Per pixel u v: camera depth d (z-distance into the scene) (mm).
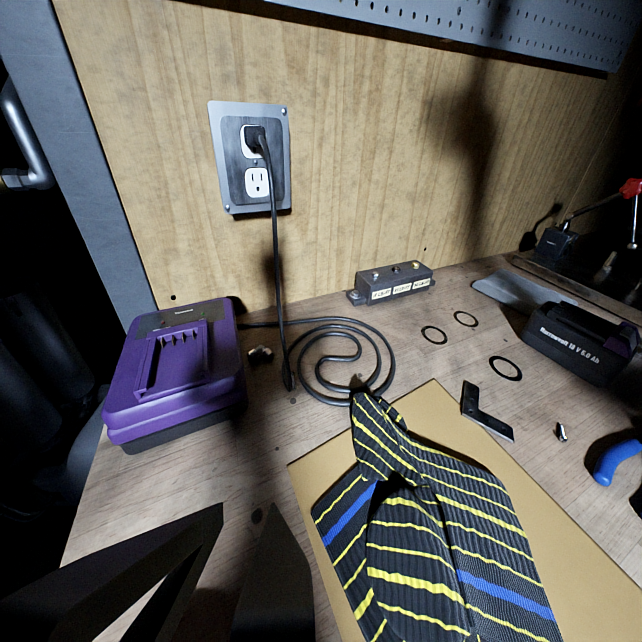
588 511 245
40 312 909
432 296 540
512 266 669
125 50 267
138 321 339
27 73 249
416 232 562
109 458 269
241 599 57
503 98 492
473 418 313
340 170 425
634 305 485
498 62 452
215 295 437
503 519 229
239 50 304
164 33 273
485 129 509
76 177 297
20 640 51
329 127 386
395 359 394
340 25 333
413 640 174
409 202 516
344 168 426
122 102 284
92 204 314
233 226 396
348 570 204
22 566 905
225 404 284
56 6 238
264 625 51
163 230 359
